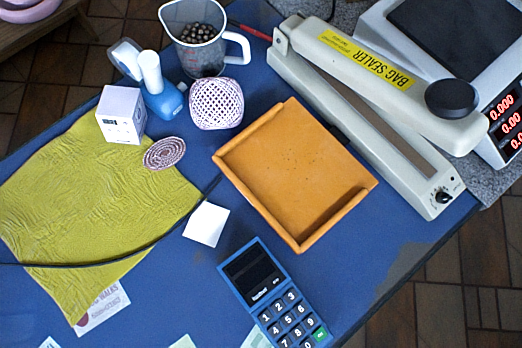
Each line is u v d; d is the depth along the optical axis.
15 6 1.623
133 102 0.684
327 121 0.756
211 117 0.690
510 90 0.701
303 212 0.675
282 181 0.691
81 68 1.852
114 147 0.746
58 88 1.818
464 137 0.527
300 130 0.721
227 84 0.694
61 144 0.744
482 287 1.572
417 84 0.579
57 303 0.659
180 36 0.751
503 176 0.739
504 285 1.575
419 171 0.682
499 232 1.640
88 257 0.683
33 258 0.681
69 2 1.646
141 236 0.695
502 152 0.699
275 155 0.706
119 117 0.669
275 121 0.726
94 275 0.674
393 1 0.749
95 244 0.690
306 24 0.682
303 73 0.743
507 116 0.700
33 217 0.703
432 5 0.734
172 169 0.733
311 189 0.687
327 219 0.672
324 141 0.715
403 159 0.693
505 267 1.597
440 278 1.580
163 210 0.710
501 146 0.698
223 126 0.703
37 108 1.786
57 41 1.895
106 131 0.706
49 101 1.798
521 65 0.710
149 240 0.693
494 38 0.714
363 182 0.692
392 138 0.697
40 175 0.727
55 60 1.863
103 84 1.828
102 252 0.686
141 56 0.632
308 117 0.729
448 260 1.602
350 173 0.697
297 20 0.712
